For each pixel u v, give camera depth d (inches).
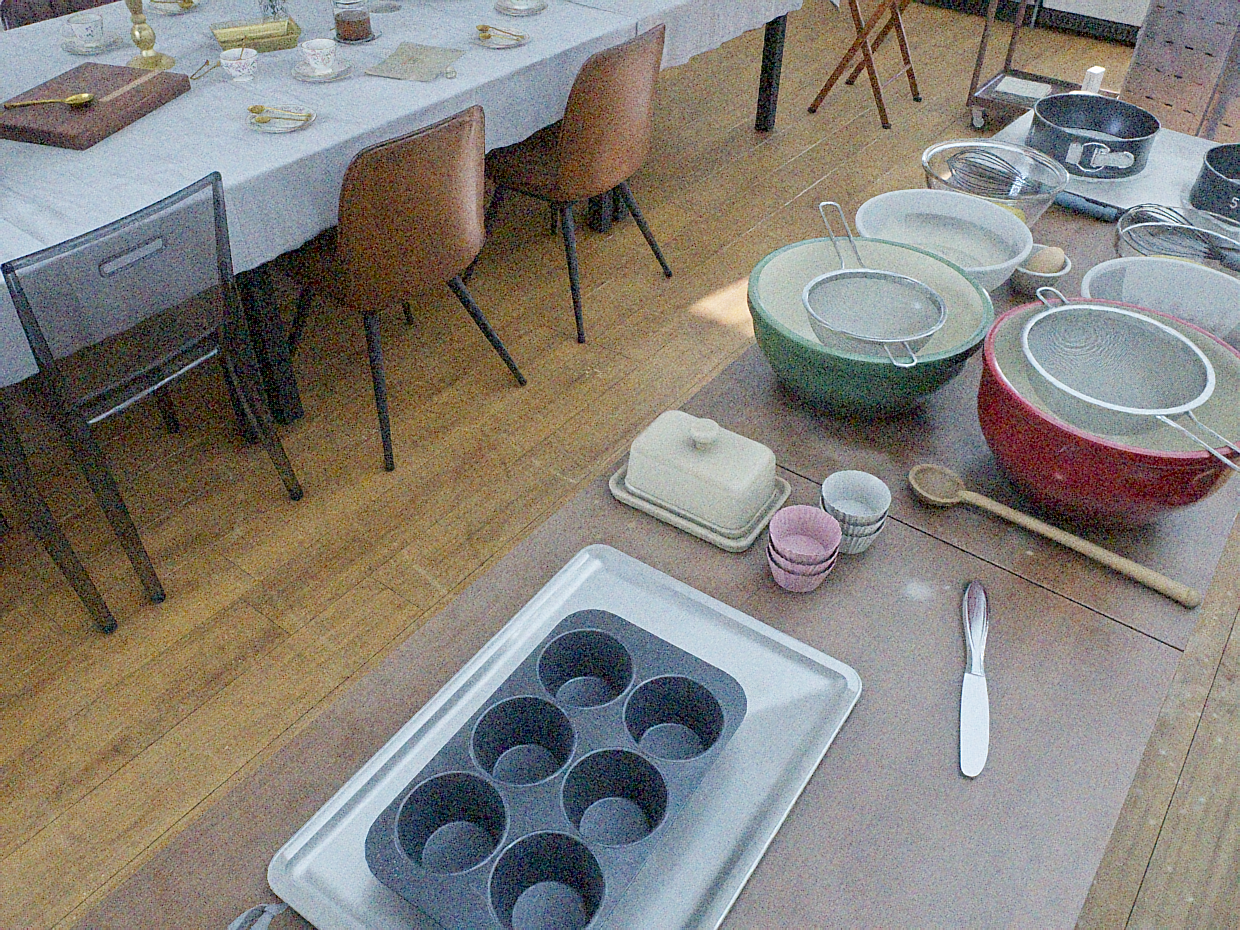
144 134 89.11
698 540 39.92
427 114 96.15
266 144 87.64
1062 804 31.21
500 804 28.96
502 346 107.42
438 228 90.81
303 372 112.04
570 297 125.06
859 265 49.75
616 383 111.41
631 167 113.15
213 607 85.59
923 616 37.05
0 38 108.60
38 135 86.40
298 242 89.31
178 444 102.13
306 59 98.99
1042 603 37.61
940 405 46.99
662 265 128.07
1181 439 42.25
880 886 29.12
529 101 107.39
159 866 29.22
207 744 75.26
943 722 33.50
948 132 167.32
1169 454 35.02
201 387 109.63
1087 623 36.89
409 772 31.71
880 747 32.72
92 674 80.00
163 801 71.59
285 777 31.55
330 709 33.53
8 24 115.44
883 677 34.89
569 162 105.89
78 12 115.86
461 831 30.08
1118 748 32.79
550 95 109.48
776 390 47.69
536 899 28.52
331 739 32.64
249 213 84.12
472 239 96.01
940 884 29.18
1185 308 50.28
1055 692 34.49
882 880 29.26
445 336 117.97
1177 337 40.74
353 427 104.66
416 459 100.89
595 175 108.51
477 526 93.67
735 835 30.24
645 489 40.79
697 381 111.82
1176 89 125.04
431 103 95.76
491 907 26.36
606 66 100.27
